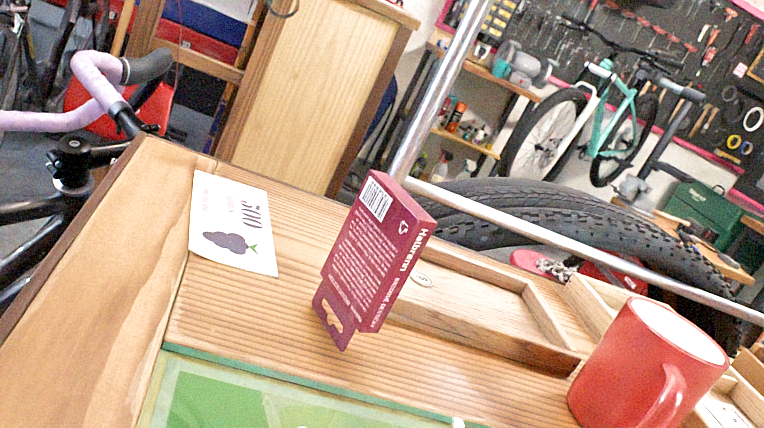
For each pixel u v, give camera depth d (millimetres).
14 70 1832
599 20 3736
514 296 606
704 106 4087
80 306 331
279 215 549
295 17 1909
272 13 1756
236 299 403
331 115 2060
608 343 445
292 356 374
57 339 303
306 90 2012
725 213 3725
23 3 1661
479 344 487
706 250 2526
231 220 497
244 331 376
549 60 3650
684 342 469
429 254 586
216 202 514
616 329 443
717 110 4085
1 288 730
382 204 389
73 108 1793
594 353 460
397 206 377
